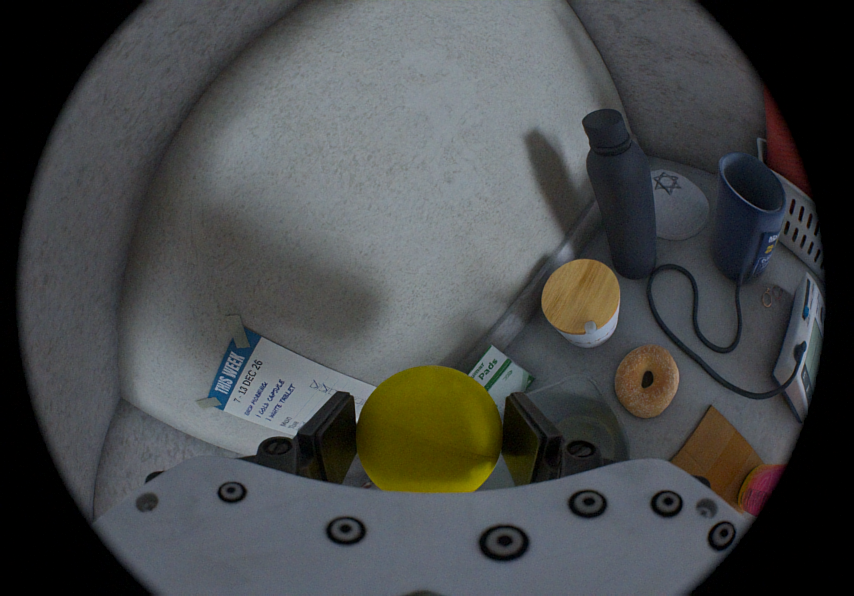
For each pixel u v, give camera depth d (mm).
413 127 191
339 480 71
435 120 194
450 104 190
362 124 174
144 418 172
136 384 163
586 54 191
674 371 162
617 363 238
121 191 74
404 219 230
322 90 147
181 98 79
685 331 181
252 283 198
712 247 166
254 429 272
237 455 276
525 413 77
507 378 274
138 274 134
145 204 116
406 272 257
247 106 127
